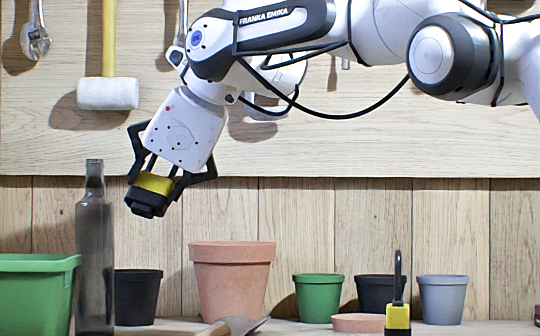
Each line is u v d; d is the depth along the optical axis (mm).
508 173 2412
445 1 1685
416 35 1630
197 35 1886
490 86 1621
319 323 2355
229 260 2299
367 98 2430
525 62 1578
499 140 2413
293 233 2467
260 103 2443
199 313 2477
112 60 2417
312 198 2465
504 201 2442
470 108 2417
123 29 2461
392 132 2426
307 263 2464
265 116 2390
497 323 2380
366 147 2429
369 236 2457
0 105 2505
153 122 2059
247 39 1837
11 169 2472
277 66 1792
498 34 1600
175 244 2481
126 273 2283
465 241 2446
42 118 2469
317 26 1771
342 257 2460
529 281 2437
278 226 2469
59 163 2466
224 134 2447
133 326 2298
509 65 1596
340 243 2461
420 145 2423
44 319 1937
